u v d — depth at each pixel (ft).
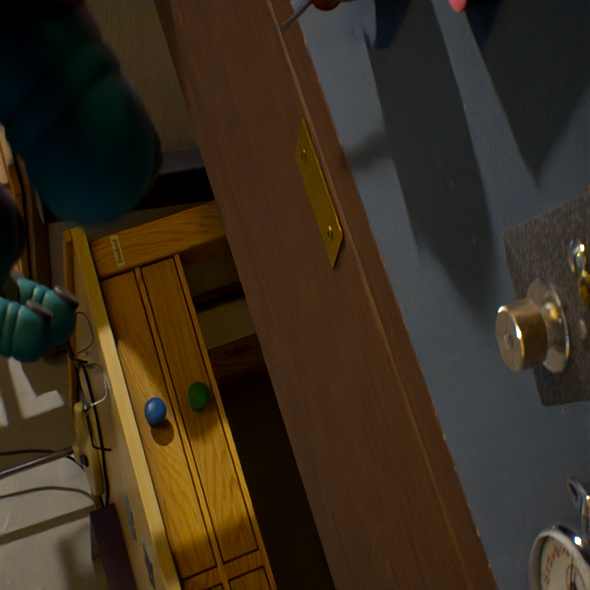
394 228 1.837
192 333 5.702
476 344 1.643
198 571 5.307
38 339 1.155
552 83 1.314
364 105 1.847
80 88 0.413
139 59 5.422
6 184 6.190
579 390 1.117
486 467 1.698
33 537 7.024
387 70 1.735
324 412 2.391
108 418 5.849
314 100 2.057
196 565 5.314
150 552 5.404
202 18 2.642
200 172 3.339
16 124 0.416
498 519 1.696
